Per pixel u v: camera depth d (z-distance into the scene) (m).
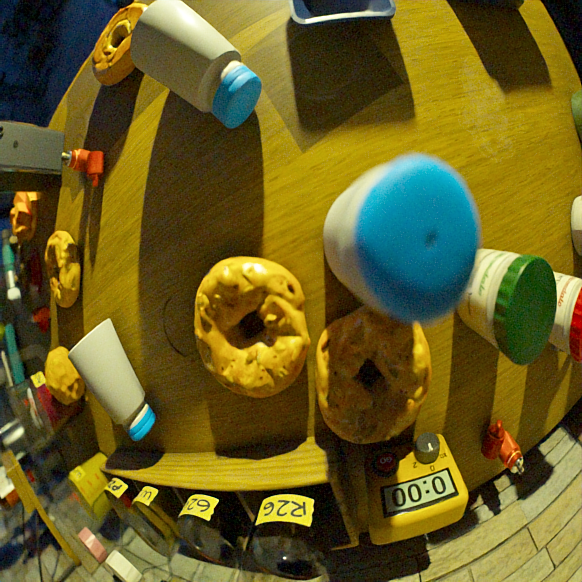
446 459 0.128
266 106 0.156
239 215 0.173
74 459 0.360
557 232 0.105
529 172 0.109
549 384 0.121
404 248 0.051
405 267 0.052
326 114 0.147
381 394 0.150
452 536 0.137
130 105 0.183
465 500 0.094
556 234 0.106
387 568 0.148
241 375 0.159
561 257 0.106
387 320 0.134
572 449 0.080
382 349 0.137
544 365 0.122
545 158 0.099
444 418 0.157
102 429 0.275
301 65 0.145
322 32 0.136
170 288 0.197
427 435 0.147
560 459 0.090
